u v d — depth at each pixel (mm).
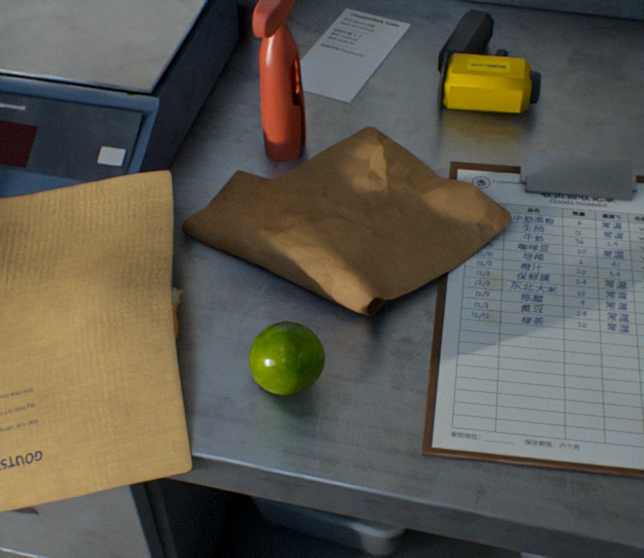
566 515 683
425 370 769
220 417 743
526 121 972
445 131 964
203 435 732
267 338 723
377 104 994
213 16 981
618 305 804
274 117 901
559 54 1046
